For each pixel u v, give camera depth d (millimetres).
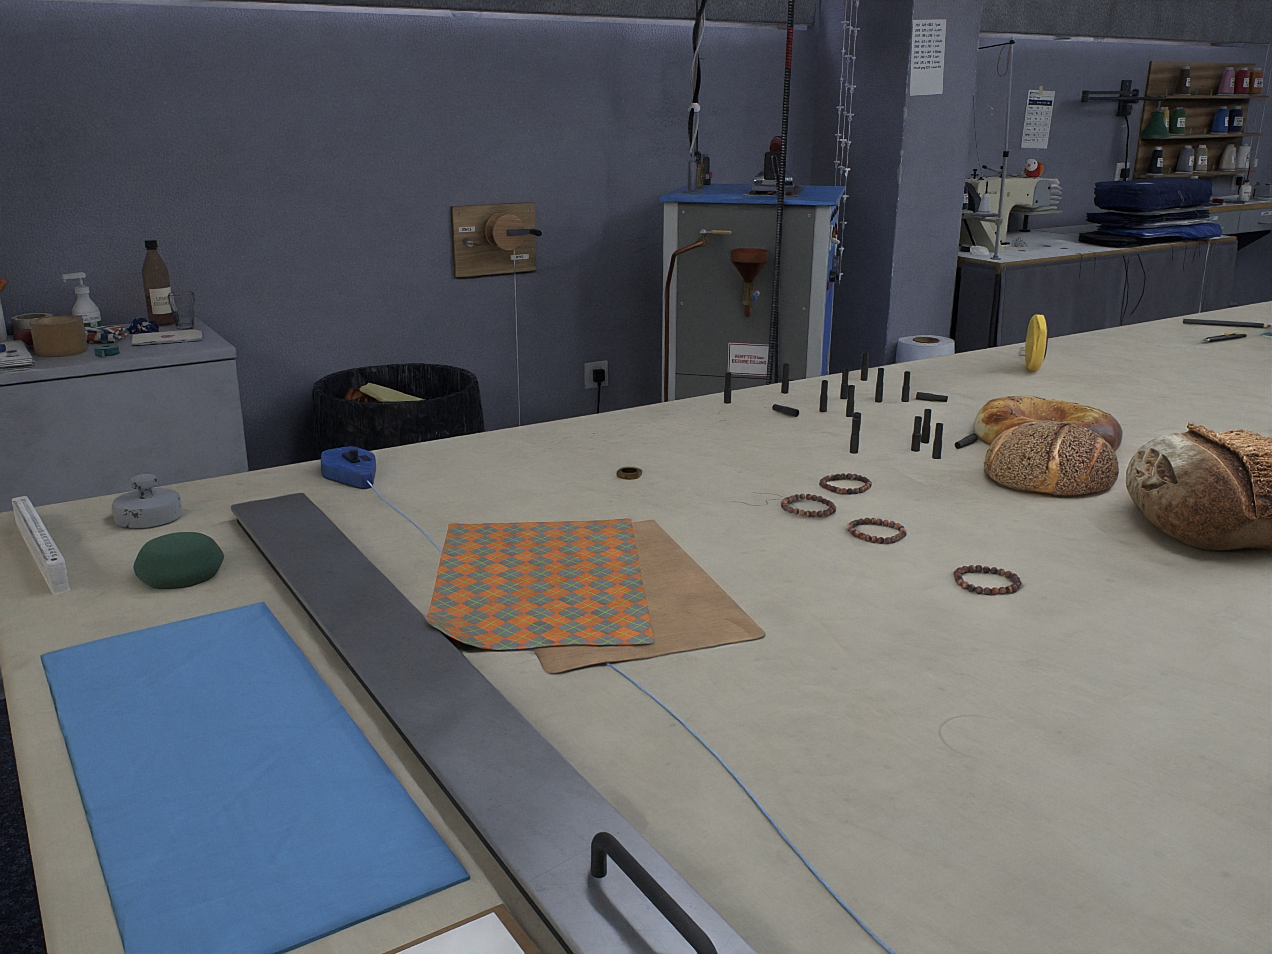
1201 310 4213
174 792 797
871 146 3518
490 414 3382
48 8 2493
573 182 3311
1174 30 4493
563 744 862
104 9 2550
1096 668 976
